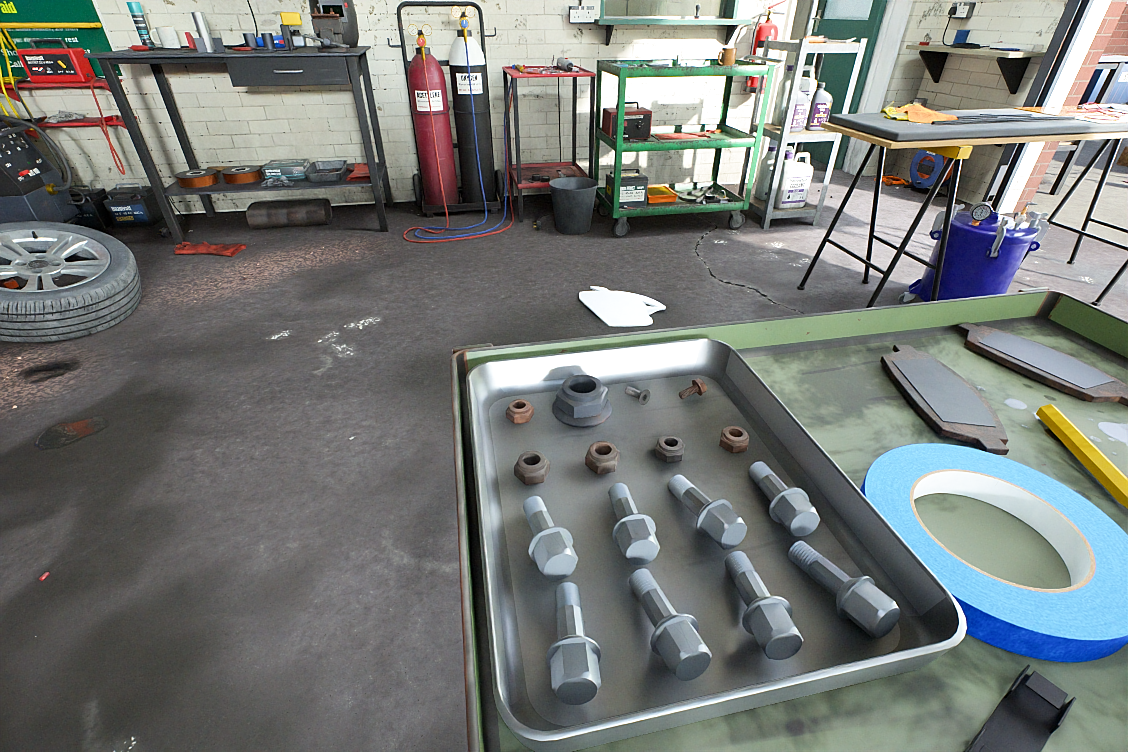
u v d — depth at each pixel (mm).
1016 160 3281
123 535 1328
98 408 1748
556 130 3576
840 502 296
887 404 394
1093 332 458
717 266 2733
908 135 1775
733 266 2734
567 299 2417
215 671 1057
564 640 219
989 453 324
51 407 1752
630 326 2213
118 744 952
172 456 1563
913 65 3826
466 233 3121
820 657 237
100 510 1394
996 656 240
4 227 2152
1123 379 422
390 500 1426
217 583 1219
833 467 301
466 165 3266
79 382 1869
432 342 2101
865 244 2998
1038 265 2759
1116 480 315
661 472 331
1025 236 2003
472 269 2691
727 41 3462
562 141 3622
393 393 1822
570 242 3007
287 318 2259
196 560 1269
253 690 1028
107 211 3199
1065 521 282
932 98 3831
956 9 3526
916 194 3816
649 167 3841
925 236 3107
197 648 1095
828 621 251
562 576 260
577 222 3064
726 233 3137
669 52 3457
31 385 1853
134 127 2619
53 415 1717
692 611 255
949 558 261
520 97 3423
